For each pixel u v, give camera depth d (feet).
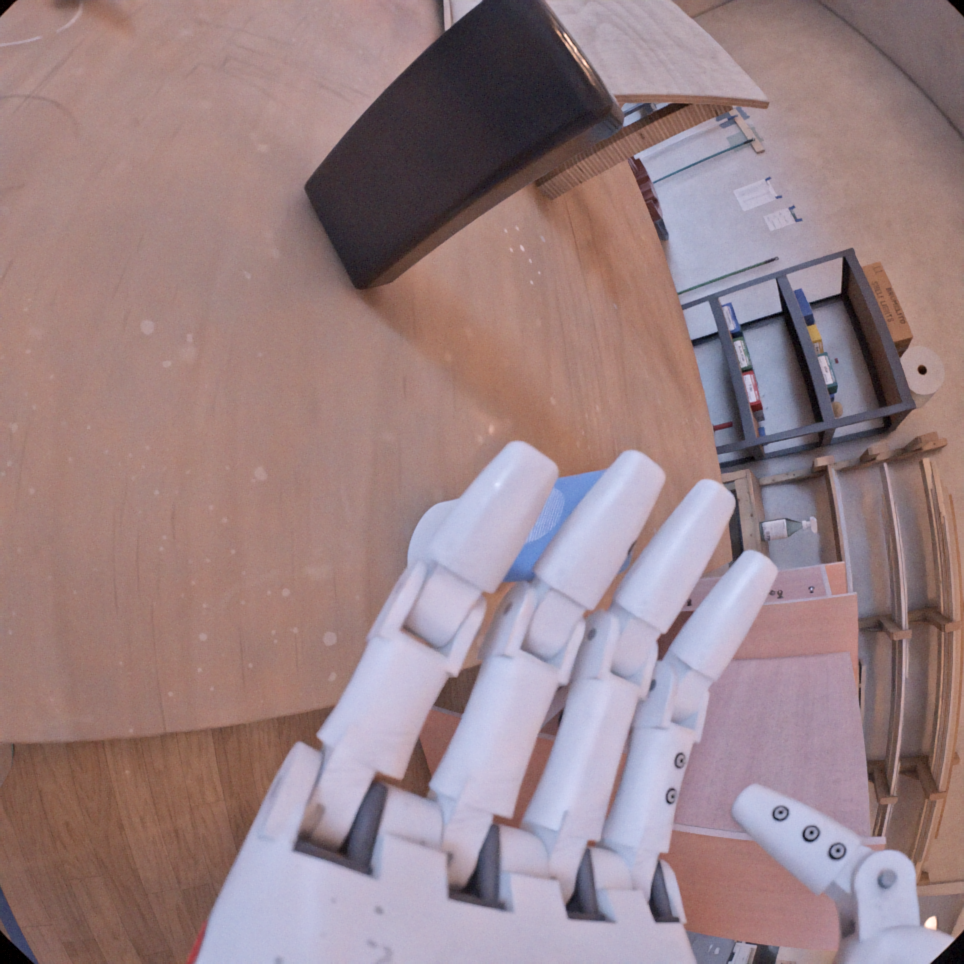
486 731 0.192
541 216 1.333
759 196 7.025
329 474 0.565
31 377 0.284
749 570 0.258
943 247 4.321
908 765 3.829
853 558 5.593
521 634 0.225
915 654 4.477
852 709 2.375
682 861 1.947
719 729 2.936
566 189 1.389
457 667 0.201
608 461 1.278
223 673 0.398
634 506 0.236
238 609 0.431
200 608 0.398
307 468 0.540
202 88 0.446
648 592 0.251
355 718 0.169
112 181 0.349
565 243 1.438
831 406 4.918
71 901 1.043
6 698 0.209
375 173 0.507
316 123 0.635
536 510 0.217
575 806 0.186
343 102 0.699
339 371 0.607
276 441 0.512
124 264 0.371
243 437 0.478
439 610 0.211
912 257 4.826
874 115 4.806
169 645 0.360
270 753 2.607
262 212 0.533
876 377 5.450
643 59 0.936
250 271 0.511
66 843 1.245
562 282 1.316
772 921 1.448
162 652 0.352
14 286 0.263
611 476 0.242
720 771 2.414
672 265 8.519
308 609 0.500
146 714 0.318
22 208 0.257
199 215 0.453
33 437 0.283
